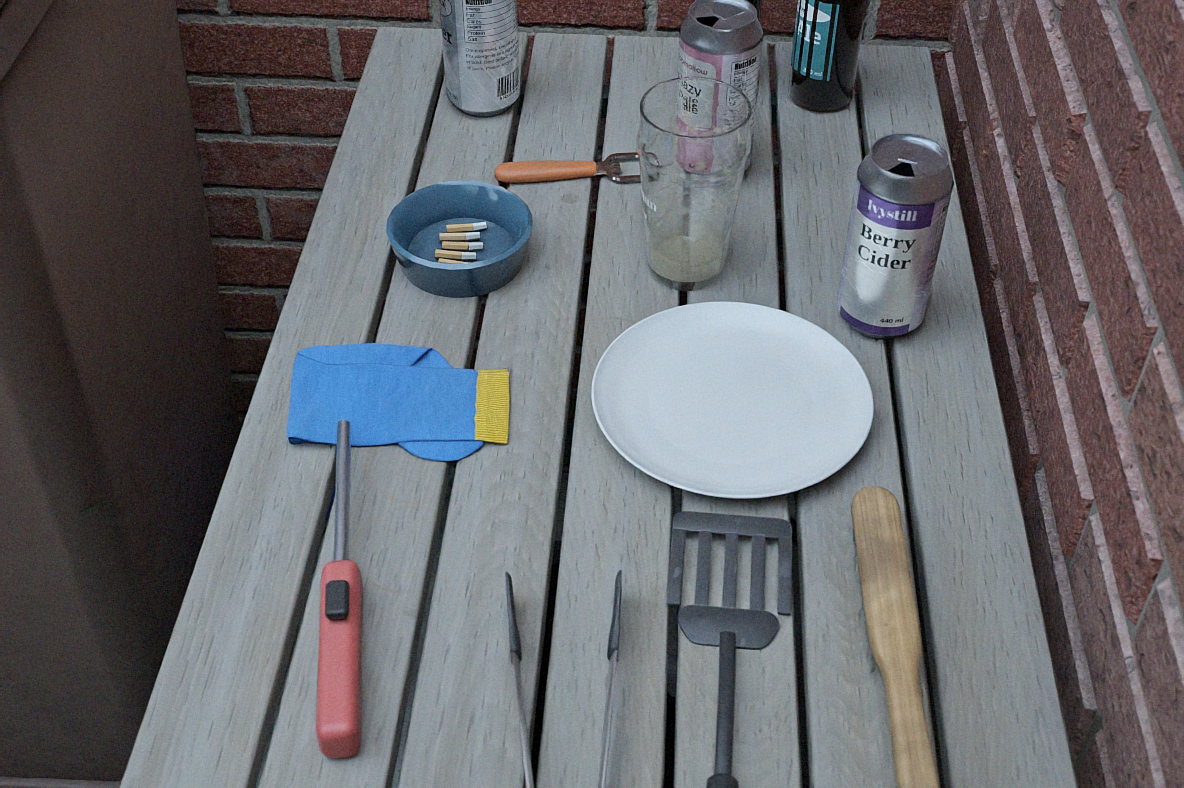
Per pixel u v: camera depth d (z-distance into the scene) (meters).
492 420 1.010
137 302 1.273
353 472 0.983
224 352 1.586
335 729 0.802
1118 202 0.915
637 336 1.063
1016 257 1.148
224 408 1.603
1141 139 0.875
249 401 1.913
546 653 1.251
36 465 1.171
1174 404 0.789
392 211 1.137
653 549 0.935
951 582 0.916
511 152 1.608
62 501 1.208
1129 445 0.868
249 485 0.974
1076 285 0.980
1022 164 1.160
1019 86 1.167
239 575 0.918
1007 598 0.907
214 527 0.946
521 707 0.823
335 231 1.177
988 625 0.892
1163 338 0.822
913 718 0.799
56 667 1.397
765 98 1.324
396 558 0.928
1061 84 1.030
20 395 1.111
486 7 1.216
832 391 1.031
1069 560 0.984
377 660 0.871
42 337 1.085
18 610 1.327
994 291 1.217
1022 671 0.867
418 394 1.026
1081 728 0.927
